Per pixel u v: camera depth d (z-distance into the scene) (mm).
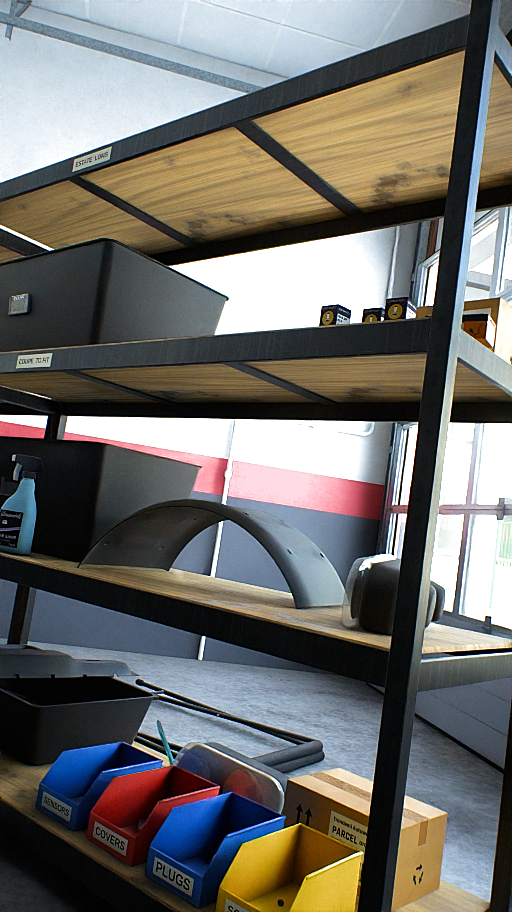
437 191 1899
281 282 4979
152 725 3052
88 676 2337
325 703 3959
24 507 1964
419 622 1155
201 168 1963
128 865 1489
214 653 4702
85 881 1505
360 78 1416
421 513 1172
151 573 1997
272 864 1458
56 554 2068
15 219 2519
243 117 1609
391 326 1272
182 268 4838
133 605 1558
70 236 2601
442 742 3490
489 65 1259
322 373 1708
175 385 2134
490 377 1330
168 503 1765
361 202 2021
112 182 2125
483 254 4659
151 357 1663
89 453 2009
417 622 1149
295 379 1815
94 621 4556
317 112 1629
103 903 1617
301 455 4922
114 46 4624
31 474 1990
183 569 4698
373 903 1110
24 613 2740
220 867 1403
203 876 1368
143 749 2241
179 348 1609
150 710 3284
